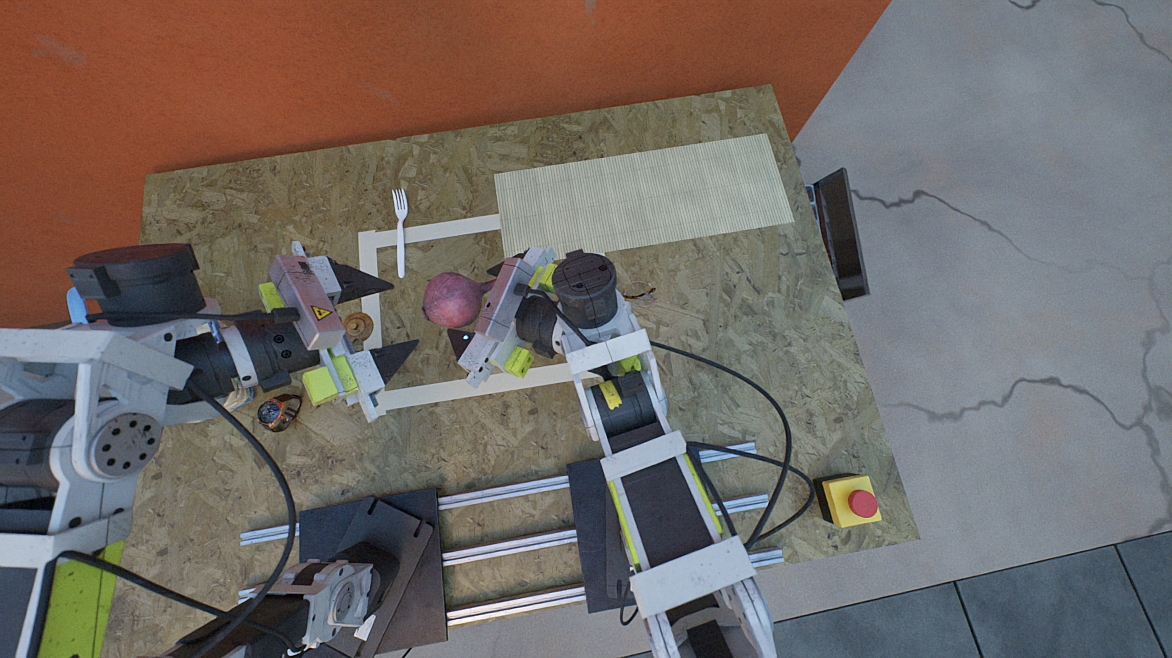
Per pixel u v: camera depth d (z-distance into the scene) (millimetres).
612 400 395
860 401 763
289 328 391
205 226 850
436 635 652
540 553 703
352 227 848
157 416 300
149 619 681
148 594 690
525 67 846
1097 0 2125
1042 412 1632
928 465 1586
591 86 926
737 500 703
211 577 695
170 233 846
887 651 1441
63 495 255
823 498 702
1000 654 1439
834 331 794
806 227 846
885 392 1652
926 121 1954
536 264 531
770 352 785
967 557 1510
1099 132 1937
